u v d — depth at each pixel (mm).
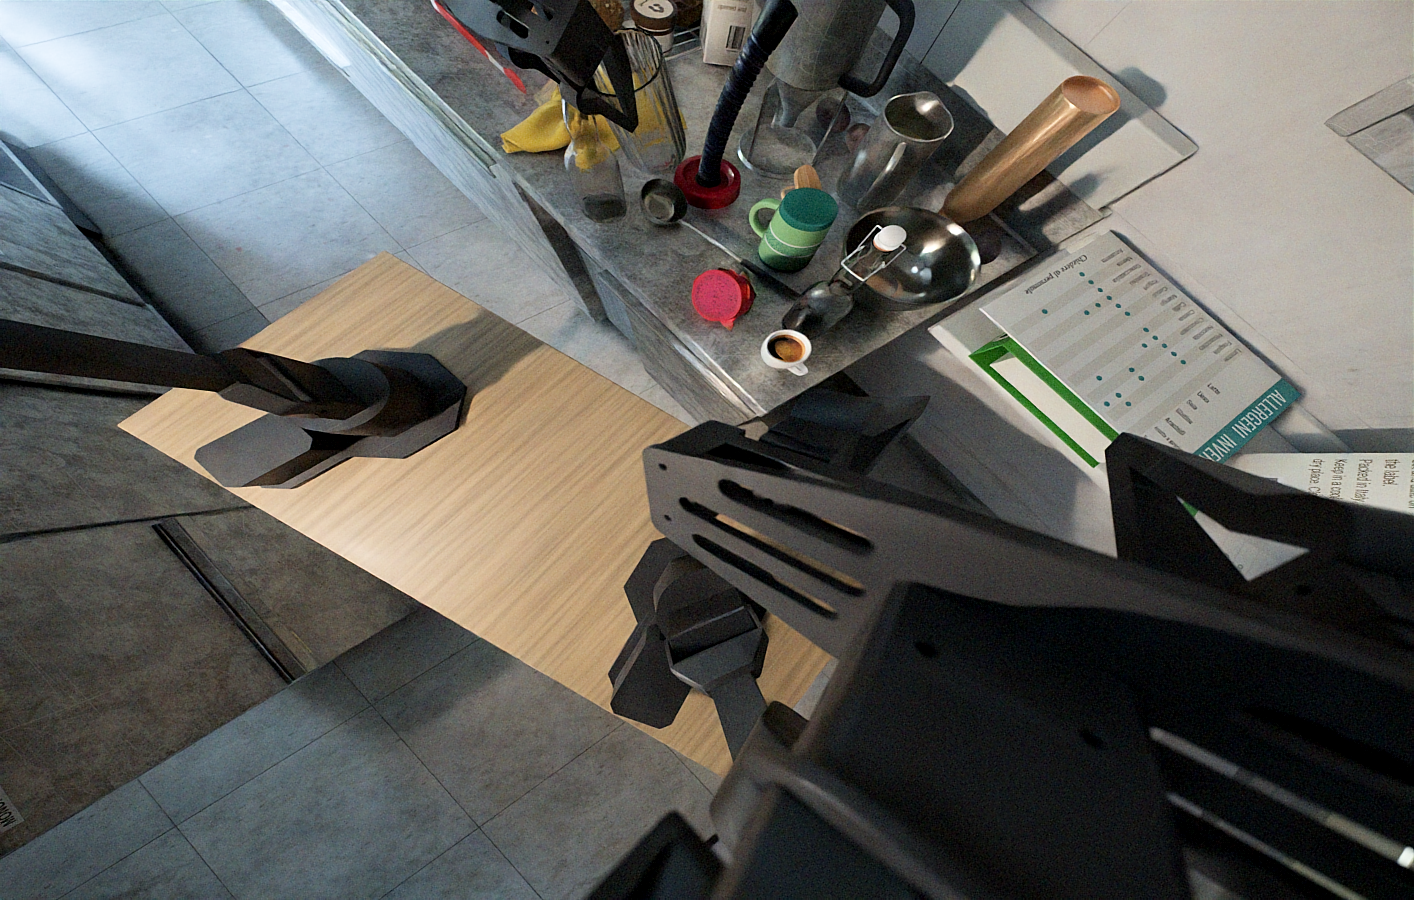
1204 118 415
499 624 465
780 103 564
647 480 93
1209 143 425
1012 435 1000
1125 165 459
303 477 465
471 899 1053
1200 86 402
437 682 1148
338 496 473
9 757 446
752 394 513
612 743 1167
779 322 540
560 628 471
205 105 1442
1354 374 473
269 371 348
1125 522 95
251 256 1346
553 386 532
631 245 538
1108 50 428
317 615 836
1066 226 561
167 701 573
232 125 1438
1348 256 412
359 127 1496
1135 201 503
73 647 544
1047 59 442
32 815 430
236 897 1000
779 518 69
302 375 377
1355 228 396
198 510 845
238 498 938
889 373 1202
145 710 550
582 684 462
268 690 674
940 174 630
